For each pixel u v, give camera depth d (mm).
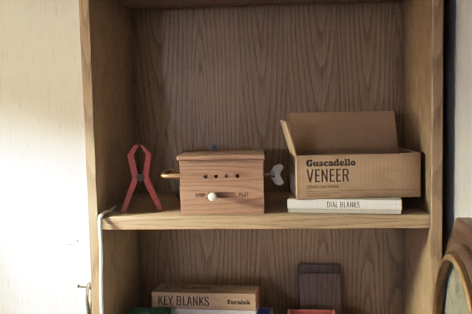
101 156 1164
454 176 1091
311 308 1368
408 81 1298
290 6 1369
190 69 1397
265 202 1265
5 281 1518
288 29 1374
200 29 1388
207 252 1432
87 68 1117
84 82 1119
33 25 1456
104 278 1172
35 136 1480
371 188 1136
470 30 979
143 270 1447
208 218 1129
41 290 1513
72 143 1475
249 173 1137
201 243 1431
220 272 1434
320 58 1374
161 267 1443
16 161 1489
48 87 1467
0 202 1501
